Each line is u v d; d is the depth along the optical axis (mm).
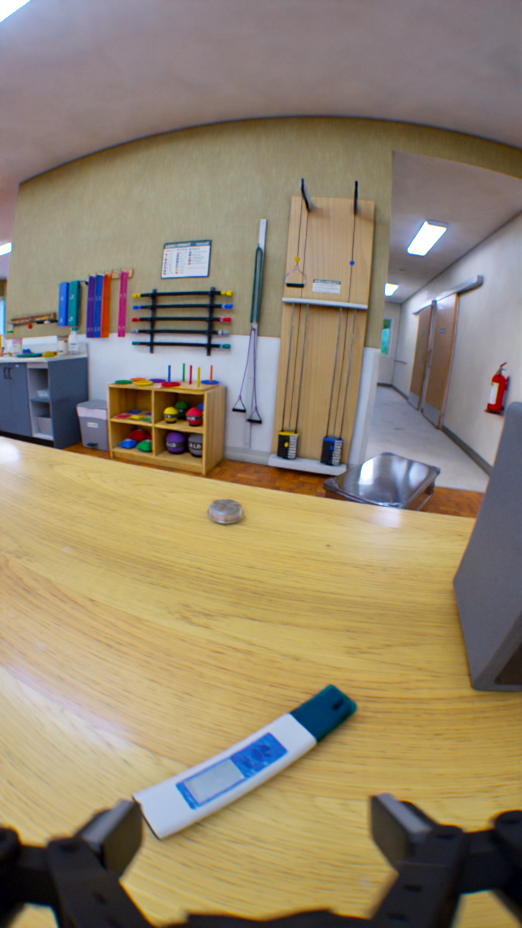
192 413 2399
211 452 2541
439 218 2859
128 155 2189
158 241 2415
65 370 2604
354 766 145
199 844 93
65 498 441
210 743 159
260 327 2473
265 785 133
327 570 351
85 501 442
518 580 179
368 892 66
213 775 130
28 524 362
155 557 346
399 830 51
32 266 2730
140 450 2603
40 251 2659
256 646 246
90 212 2435
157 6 691
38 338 2951
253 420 2646
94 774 121
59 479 497
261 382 2593
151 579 311
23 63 835
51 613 240
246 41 1028
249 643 248
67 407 2715
